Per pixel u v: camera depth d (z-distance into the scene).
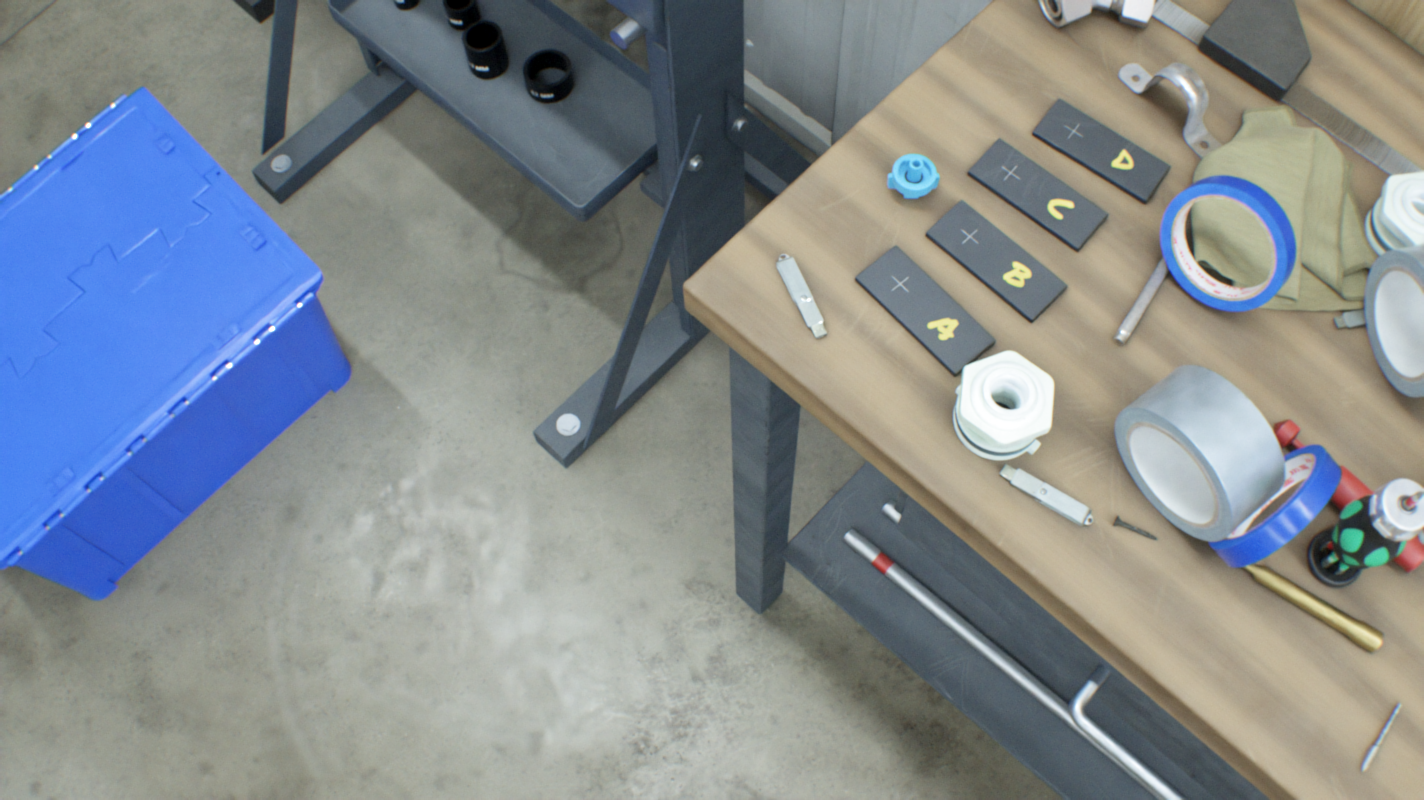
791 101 2.039
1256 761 0.831
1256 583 0.877
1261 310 0.955
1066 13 1.028
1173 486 0.889
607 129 1.706
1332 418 0.921
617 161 1.687
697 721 1.738
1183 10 1.060
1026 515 0.899
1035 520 0.898
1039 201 0.985
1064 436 0.920
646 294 1.645
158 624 1.795
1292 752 0.832
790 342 0.951
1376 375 0.934
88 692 1.758
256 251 1.684
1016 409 0.874
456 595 1.808
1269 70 1.014
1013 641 1.554
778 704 1.745
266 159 2.037
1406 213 0.933
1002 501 0.903
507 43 1.764
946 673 1.542
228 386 1.685
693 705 1.746
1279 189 0.971
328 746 1.730
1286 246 0.881
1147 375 0.937
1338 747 0.832
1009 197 0.987
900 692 1.748
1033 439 0.903
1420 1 1.005
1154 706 0.936
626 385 1.878
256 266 1.676
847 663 1.764
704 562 1.821
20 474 1.571
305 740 1.733
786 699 1.747
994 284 0.959
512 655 1.775
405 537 1.840
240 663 1.774
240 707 1.750
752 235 0.984
